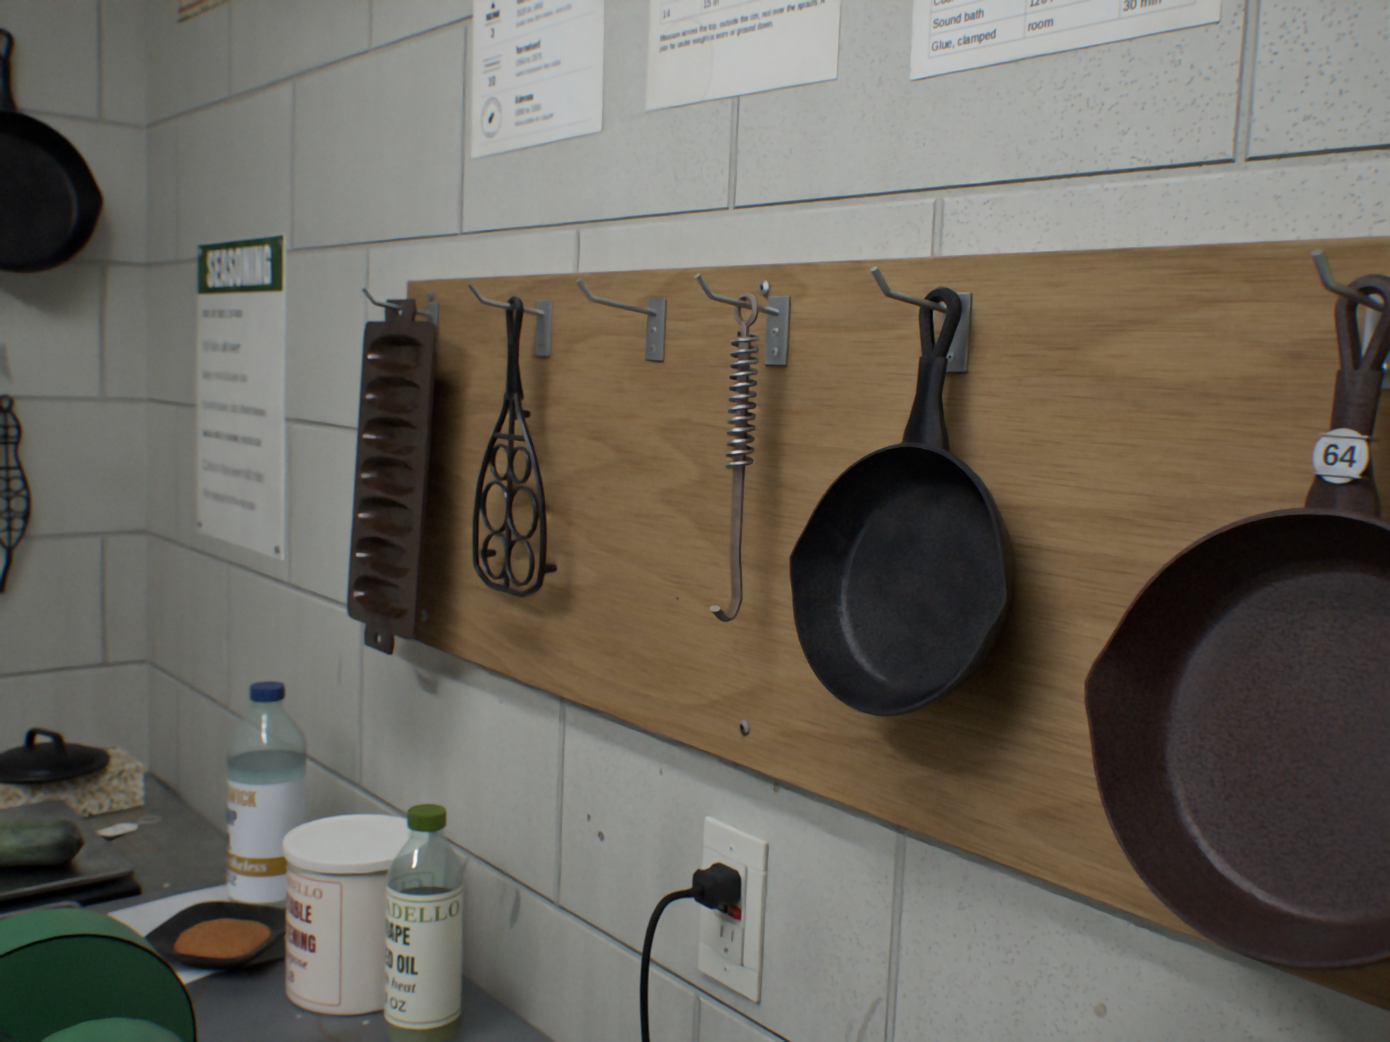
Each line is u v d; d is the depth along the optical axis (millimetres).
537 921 1271
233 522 1819
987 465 820
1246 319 689
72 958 852
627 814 1153
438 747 1407
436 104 1358
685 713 1056
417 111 1388
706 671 1034
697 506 1035
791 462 953
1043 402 787
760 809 1021
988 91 832
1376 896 612
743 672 1001
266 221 1700
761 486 978
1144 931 771
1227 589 686
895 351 874
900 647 843
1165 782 694
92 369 2032
